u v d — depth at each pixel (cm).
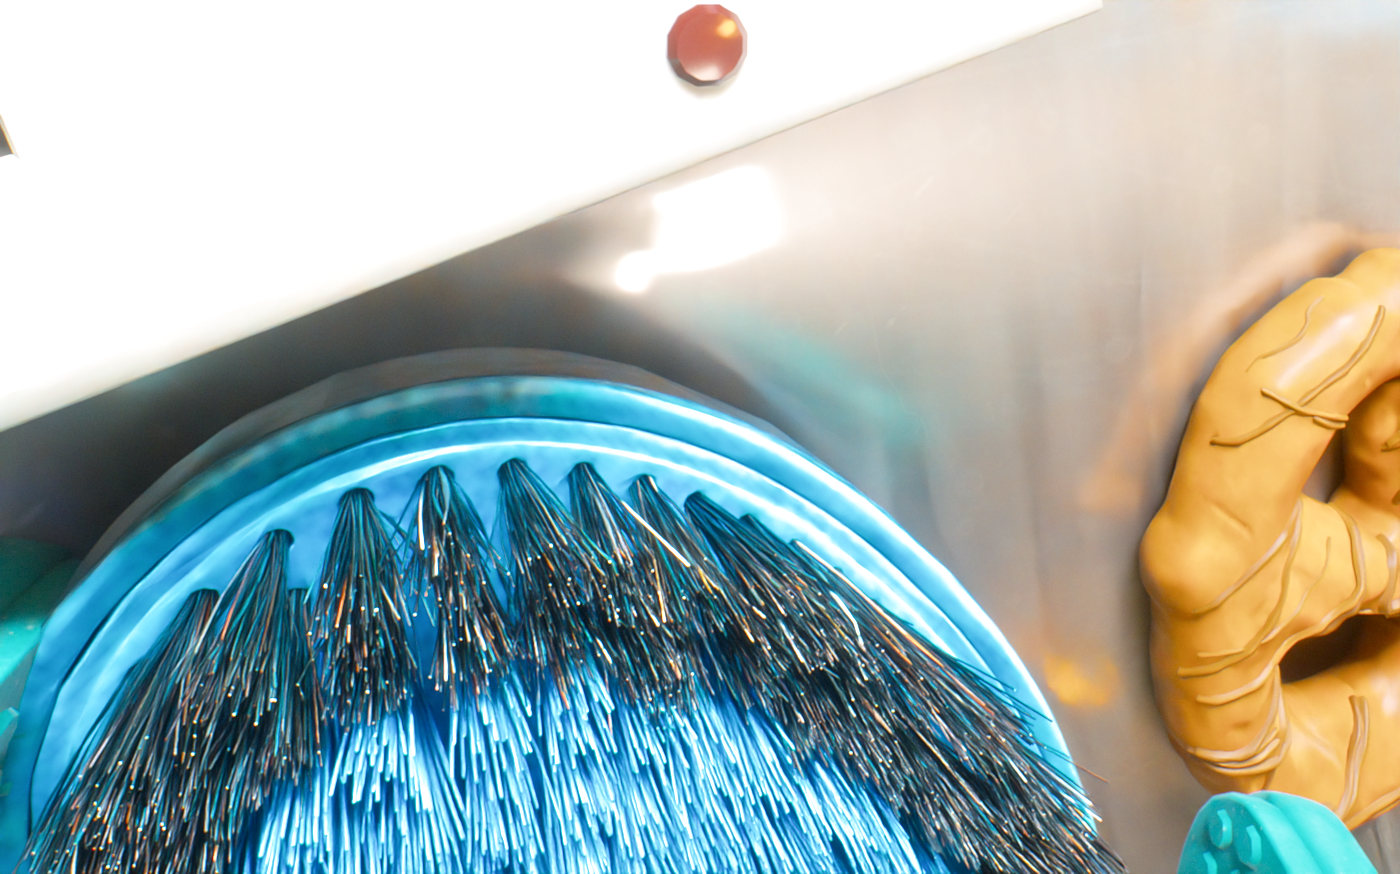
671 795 8.5
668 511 9.2
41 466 9.5
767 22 8.2
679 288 11.7
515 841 7.8
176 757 6.8
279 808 7.2
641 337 11.6
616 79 7.8
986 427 13.4
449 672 7.5
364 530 8.1
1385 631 15.7
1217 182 14.5
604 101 7.7
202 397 10.0
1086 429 14.0
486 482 9.1
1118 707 14.7
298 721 7.1
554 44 7.6
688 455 10.0
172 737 6.9
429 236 7.4
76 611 7.8
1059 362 13.7
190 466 8.5
